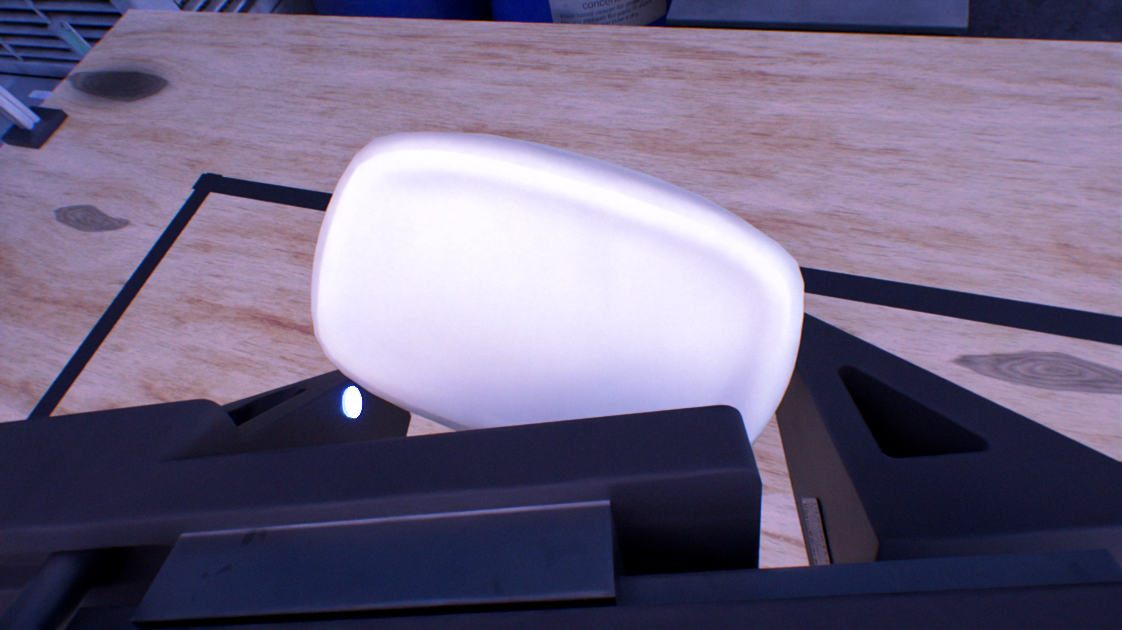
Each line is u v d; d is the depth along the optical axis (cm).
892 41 54.1
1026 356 38.6
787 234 46.5
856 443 7.4
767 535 36.6
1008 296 40.7
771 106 53.2
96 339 55.8
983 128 47.6
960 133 47.9
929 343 40.3
